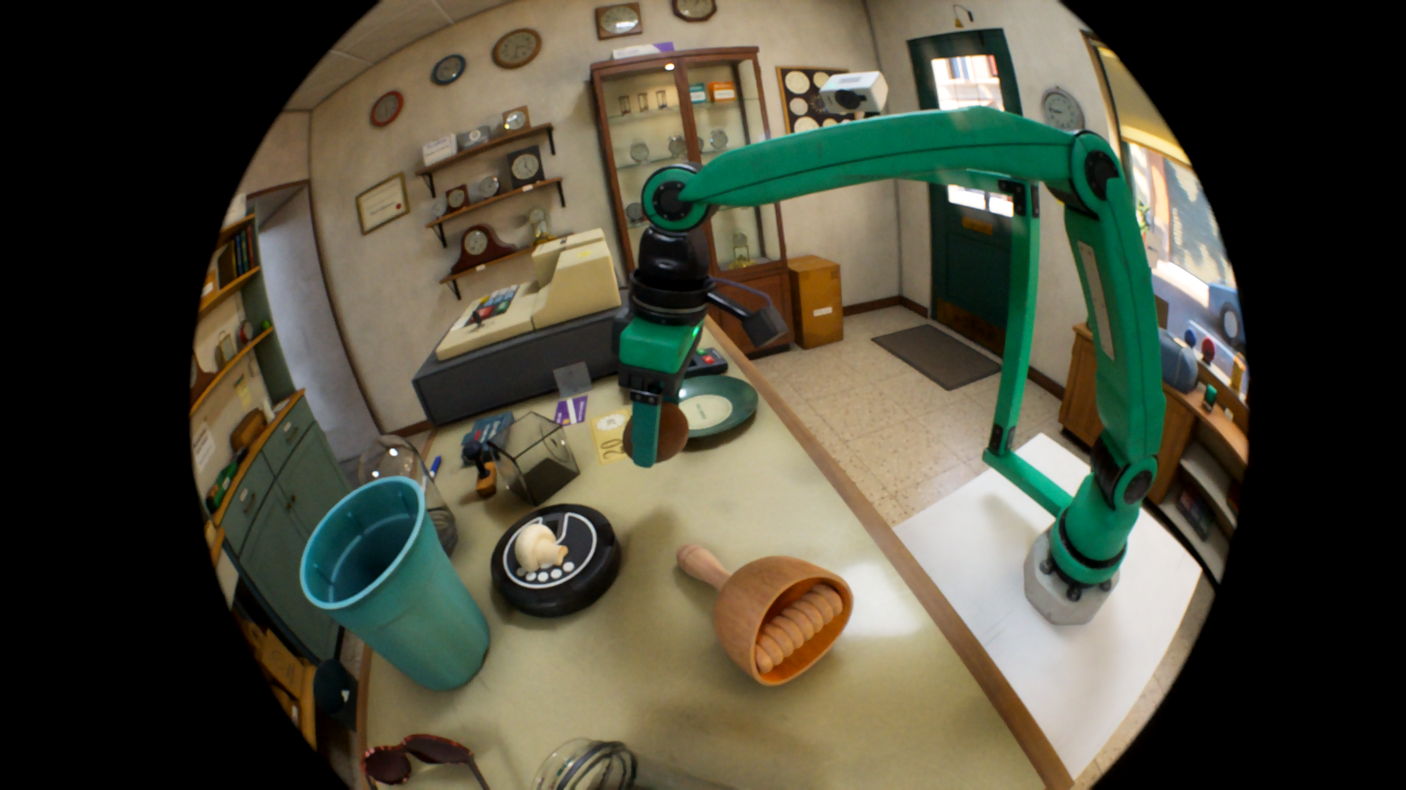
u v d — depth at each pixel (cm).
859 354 276.0
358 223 196.4
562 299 74.3
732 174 28.0
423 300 238.3
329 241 191.4
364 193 187.6
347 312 219.4
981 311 254.3
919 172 25.4
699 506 49.7
